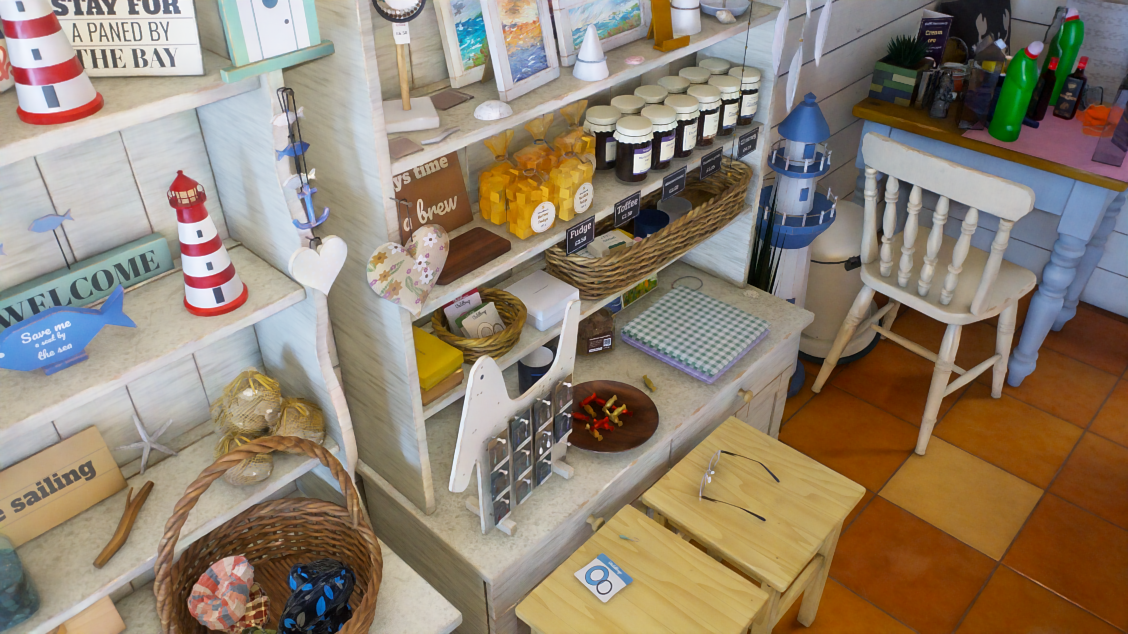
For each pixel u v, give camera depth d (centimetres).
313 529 144.1
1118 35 290.4
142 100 91.5
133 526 120.4
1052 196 233.7
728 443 184.9
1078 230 232.3
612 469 167.9
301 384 133.9
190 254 107.0
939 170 203.8
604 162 170.8
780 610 173.6
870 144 219.3
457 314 159.1
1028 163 230.1
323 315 119.0
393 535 176.0
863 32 260.1
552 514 158.7
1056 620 200.6
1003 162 238.6
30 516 117.8
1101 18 292.9
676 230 178.3
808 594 193.6
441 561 163.6
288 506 141.8
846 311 263.0
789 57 232.9
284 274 119.1
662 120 165.4
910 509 228.1
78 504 121.7
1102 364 277.0
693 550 161.8
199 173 119.6
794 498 172.1
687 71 185.7
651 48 156.8
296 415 129.2
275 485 127.5
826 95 259.4
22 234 105.9
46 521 119.1
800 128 219.0
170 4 94.2
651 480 184.4
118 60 96.1
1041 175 233.3
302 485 157.1
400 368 139.1
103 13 94.3
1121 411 258.8
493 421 142.4
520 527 156.2
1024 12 319.7
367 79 109.1
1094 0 295.7
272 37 93.5
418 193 147.0
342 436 131.4
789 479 176.3
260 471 124.4
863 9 253.7
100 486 123.5
